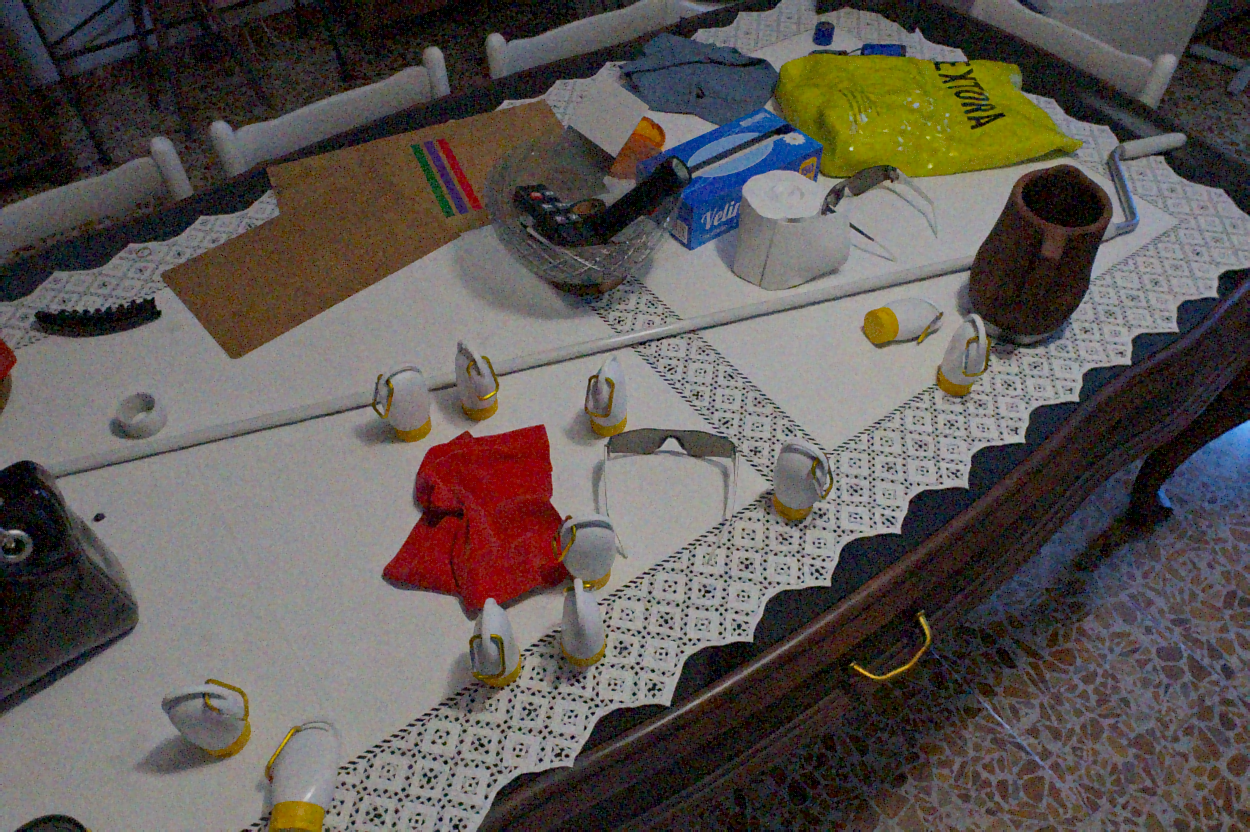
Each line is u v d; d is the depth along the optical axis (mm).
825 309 1105
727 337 1075
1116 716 1580
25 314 1109
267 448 970
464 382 951
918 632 947
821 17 1589
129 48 2927
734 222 1196
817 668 835
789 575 868
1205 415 1550
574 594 758
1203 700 1596
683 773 823
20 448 971
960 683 1624
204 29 2832
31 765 750
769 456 960
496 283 1138
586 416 997
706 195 1139
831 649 843
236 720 730
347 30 3200
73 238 1202
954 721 1579
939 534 894
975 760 1534
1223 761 1525
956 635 1685
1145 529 1832
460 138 1345
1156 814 1471
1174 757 1531
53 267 1167
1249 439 1983
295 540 895
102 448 971
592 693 791
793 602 849
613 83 1114
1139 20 1751
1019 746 1548
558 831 779
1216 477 1916
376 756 757
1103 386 1022
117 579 790
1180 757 1531
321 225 1212
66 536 710
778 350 1060
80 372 1044
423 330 1085
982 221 1216
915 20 1530
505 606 847
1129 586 1748
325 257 1169
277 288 1133
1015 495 946
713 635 825
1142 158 1311
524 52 1561
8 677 737
